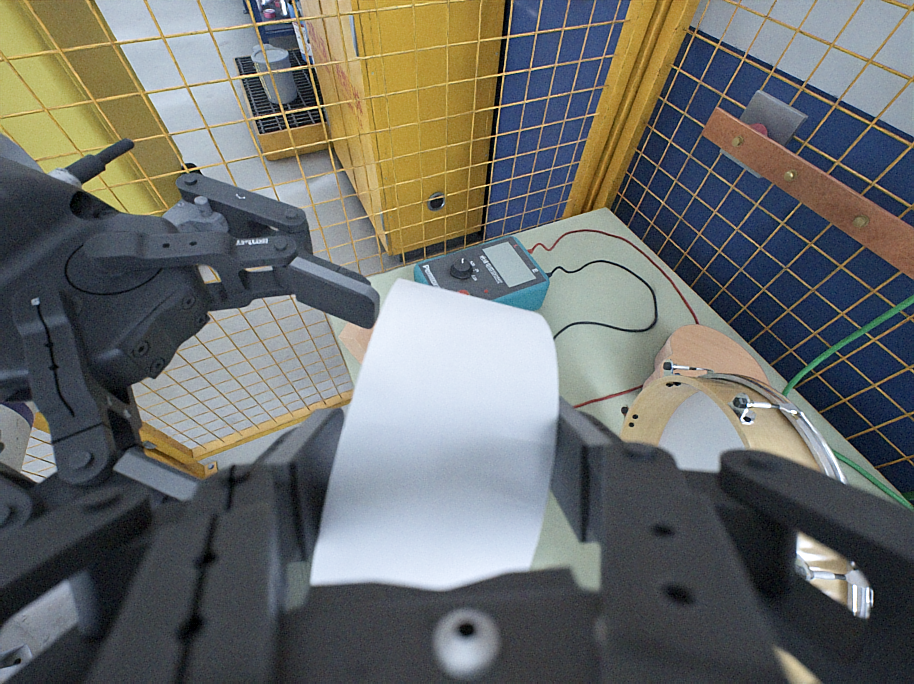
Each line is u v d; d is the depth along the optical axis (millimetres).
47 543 50
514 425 89
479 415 88
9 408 217
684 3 589
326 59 1464
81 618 57
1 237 124
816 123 569
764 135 514
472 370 93
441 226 1655
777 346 735
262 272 171
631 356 591
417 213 1546
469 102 1276
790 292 682
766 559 60
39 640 487
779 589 61
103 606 57
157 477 106
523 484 86
